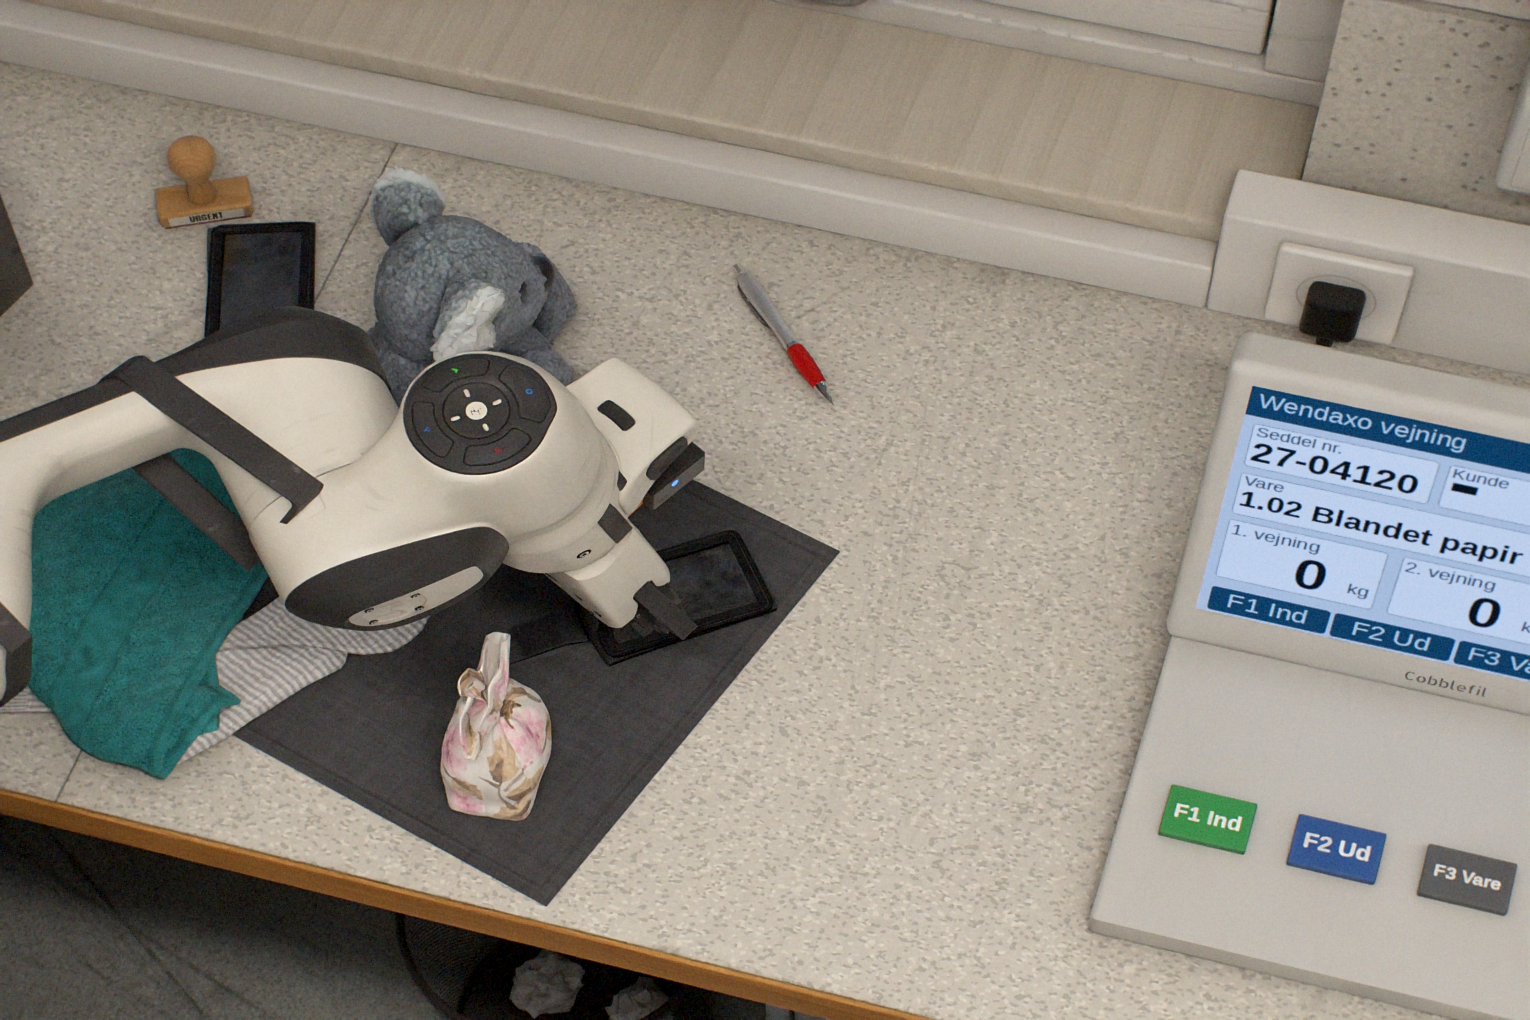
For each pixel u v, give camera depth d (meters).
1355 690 1.796
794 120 2.009
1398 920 1.719
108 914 2.738
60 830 2.788
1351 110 1.860
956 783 1.803
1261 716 1.786
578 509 1.531
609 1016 2.646
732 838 1.784
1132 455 1.937
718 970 1.736
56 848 2.777
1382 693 1.794
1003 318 2.002
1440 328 1.950
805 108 2.015
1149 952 1.739
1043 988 1.727
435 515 1.462
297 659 1.841
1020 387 1.969
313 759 1.817
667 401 1.599
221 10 2.072
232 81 2.084
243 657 1.846
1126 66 2.031
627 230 2.048
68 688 1.821
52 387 1.979
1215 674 1.803
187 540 1.879
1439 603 1.740
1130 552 1.895
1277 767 1.767
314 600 1.481
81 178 2.080
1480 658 1.760
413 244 1.813
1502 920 1.717
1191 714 1.788
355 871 1.775
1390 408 1.653
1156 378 1.972
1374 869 1.728
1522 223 1.908
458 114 2.048
